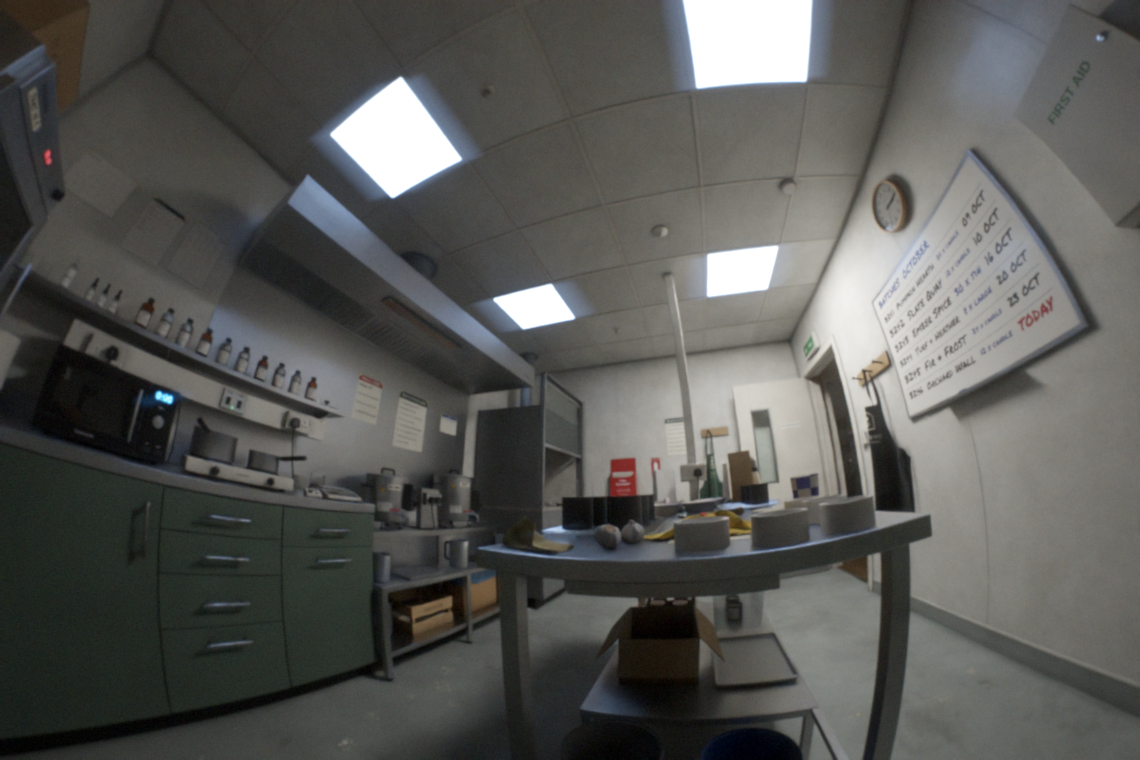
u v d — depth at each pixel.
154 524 0.328
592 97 1.142
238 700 0.345
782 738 0.387
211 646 0.336
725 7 0.693
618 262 2.282
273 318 1.207
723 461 3.221
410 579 1.261
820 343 2.568
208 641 0.346
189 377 0.664
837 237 1.846
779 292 2.566
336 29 0.599
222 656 0.363
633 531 0.601
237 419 0.968
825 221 1.734
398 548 1.485
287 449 1.226
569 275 2.414
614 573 0.442
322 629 0.765
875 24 0.547
